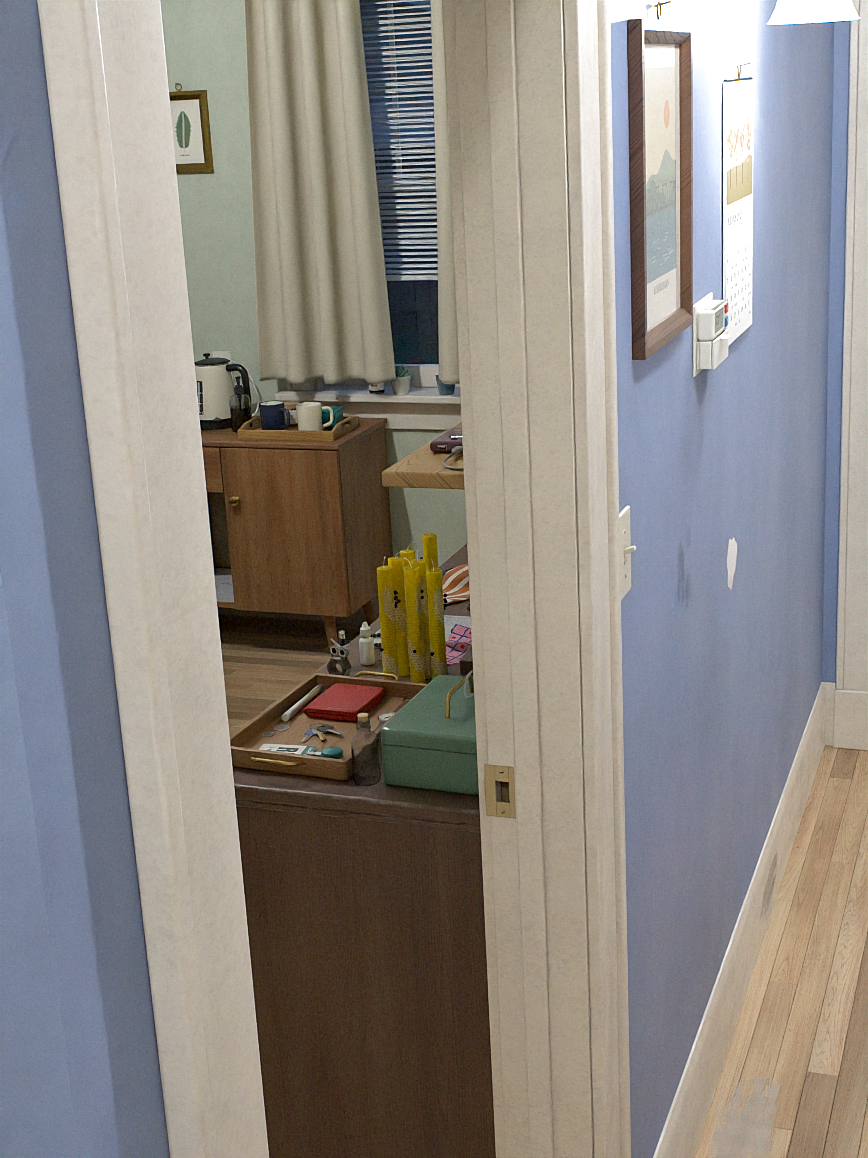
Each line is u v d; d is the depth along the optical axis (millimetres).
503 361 1849
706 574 2709
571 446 1863
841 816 4058
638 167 2042
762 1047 3118
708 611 2745
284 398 5496
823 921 3564
